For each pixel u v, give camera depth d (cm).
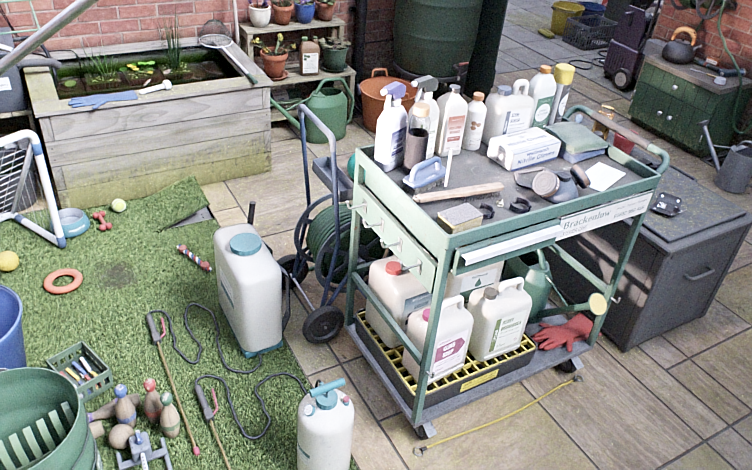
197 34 373.9
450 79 412.8
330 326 249.5
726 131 414.1
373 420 222.9
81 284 269.6
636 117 443.9
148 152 314.6
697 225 240.6
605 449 220.4
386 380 219.2
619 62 503.3
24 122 347.4
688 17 431.4
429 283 174.3
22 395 173.4
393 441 216.2
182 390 229.1
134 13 349.8
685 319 274.2
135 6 348.1
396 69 423.0
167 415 203.6
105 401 221.2
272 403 226.3
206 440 212.8
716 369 256.4
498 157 202.2
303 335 254.2
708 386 248.5
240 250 227.1
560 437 223.0
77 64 342.6
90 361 234.0
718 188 382.4
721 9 387.8
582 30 627.3
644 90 433.1
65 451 152.2
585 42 573.3
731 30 407.7
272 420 220.9
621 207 195.7
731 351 265.7
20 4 320.3
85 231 302.0
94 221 308.1
